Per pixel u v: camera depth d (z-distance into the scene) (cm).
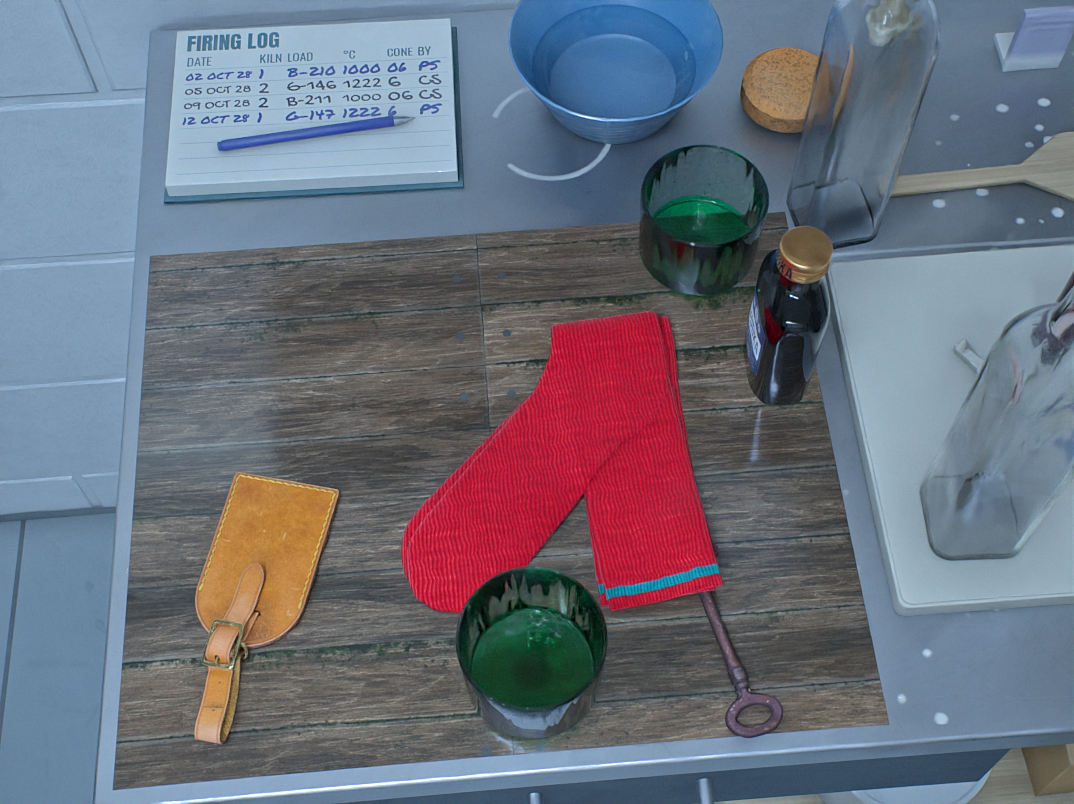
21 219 133.3
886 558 88.5
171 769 83.2
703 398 95.1
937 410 92.8
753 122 106.8
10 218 133.0
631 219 102.5
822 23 111.6
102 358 155.3
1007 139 105.9
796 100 104.3
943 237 101.6
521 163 105.0
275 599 87.7
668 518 89.6
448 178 103.5
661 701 85.0
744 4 112.6
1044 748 145.0
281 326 98.0
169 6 111.8
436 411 94.7
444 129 104.6
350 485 92.1
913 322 96.1
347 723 84.5
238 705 85.0
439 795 90.2
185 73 107.3
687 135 106.3
